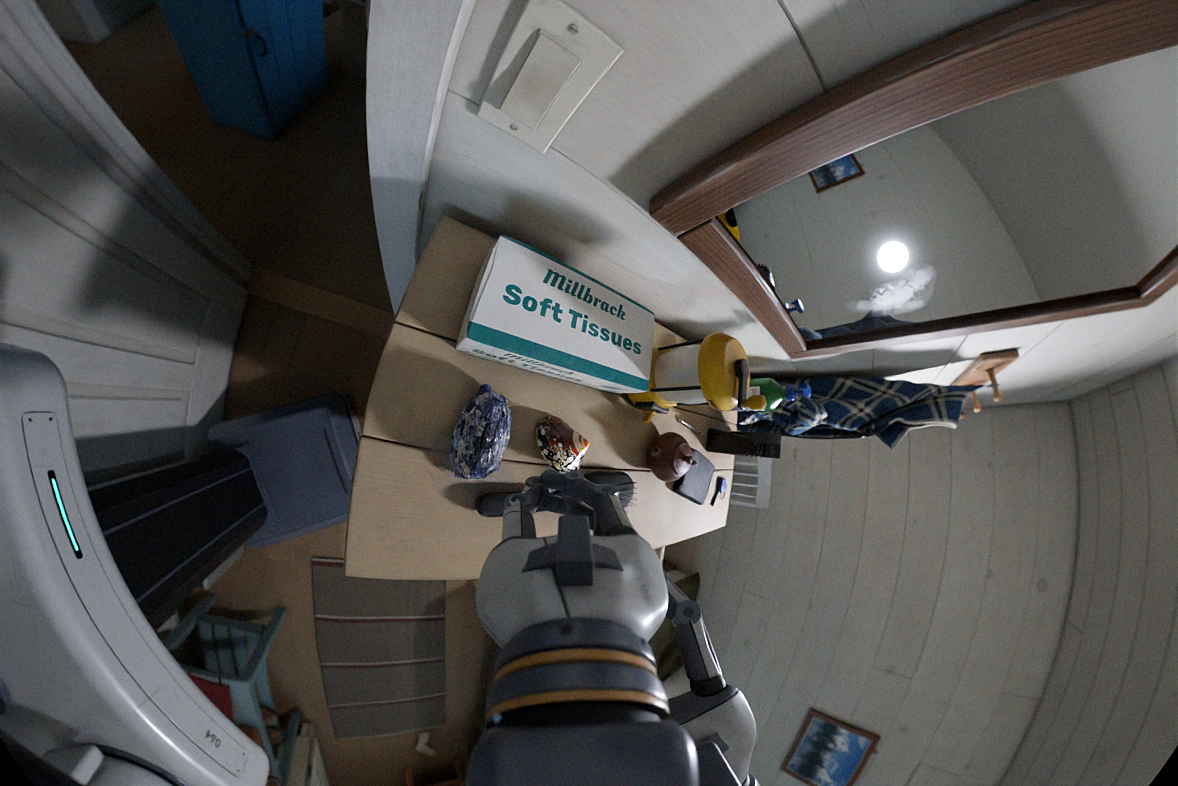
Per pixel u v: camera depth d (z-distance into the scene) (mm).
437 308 258
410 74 114
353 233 928
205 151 403
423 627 861
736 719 69
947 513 555
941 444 662
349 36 743
